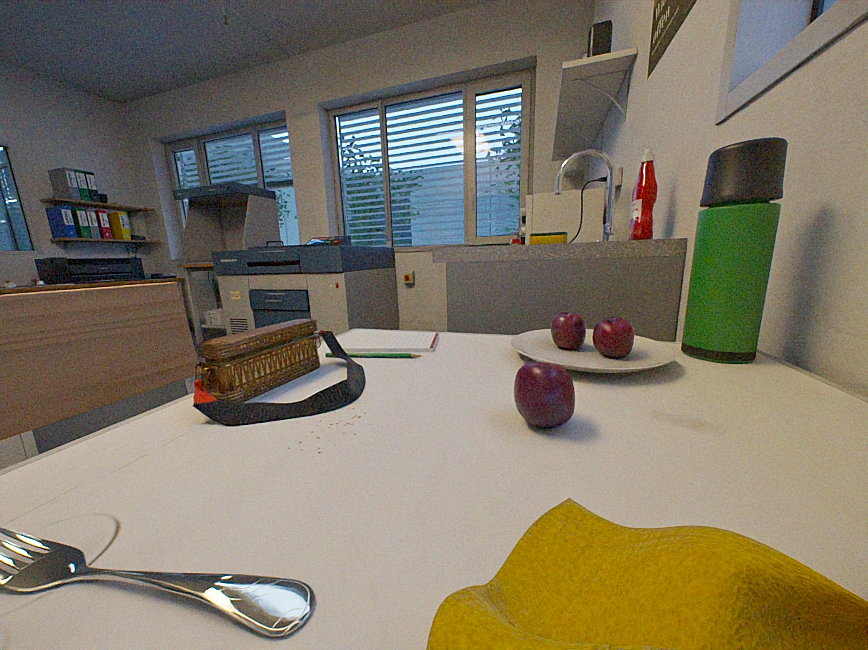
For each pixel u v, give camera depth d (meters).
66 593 0.147
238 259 2.714
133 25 2.747
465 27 2.706
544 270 0.854
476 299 0.927
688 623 0.100
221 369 0.324
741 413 0.286
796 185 0.433
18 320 0.496
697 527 0.134
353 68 3.065
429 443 0.256
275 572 0.154
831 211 0.379
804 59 0.421
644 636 0.105
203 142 4.019
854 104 0.356
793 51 0.438
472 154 3.024
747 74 0.579
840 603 0.106
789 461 0.221
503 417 0.293
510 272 0.883
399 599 0.139
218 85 3.563
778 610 0.107
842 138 0.369
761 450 0.233
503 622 0.094
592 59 1.255
